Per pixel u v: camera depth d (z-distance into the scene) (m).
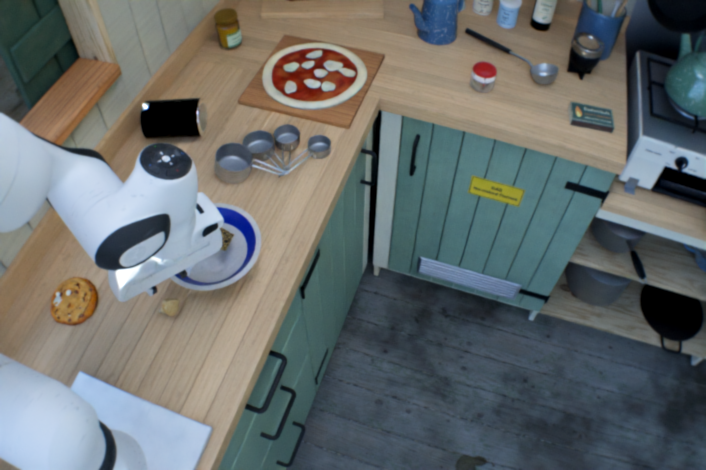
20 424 0.509
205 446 0.885
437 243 1.803
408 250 1.888
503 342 1.969
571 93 1.399
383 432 1.785
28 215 0.486
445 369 1.912
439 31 1.463
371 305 2.054
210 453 0.883
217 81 1.410
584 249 1.686
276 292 1.061
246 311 1.037
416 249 1.868
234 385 0.954
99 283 1.066
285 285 1.070
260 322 1.025
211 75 1.424
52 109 1.071
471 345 1.963
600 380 1.877
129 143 1.285
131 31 1.198
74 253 1.106
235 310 1.038
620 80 1.441
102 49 1.133
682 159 1.272
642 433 1.757
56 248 1.112
